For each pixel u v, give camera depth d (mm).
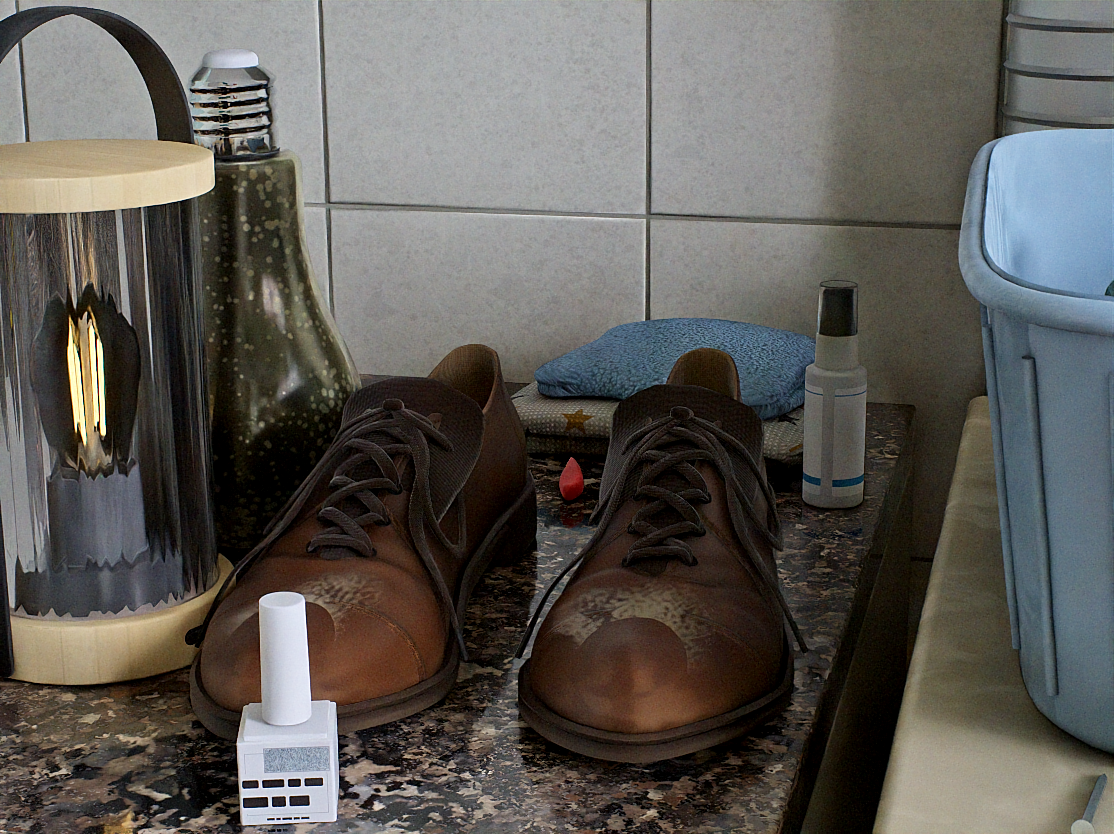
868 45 1153
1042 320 579
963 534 842
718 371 956
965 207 742
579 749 709
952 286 1176
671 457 819
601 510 823
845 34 1154
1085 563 608
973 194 755
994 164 826
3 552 784
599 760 727
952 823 591
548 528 980
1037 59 1044
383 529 812
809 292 1198
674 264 1214
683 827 677
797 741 742
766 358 1105
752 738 744
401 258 1256
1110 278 926
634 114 1197
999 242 805
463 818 684
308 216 1265
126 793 705
